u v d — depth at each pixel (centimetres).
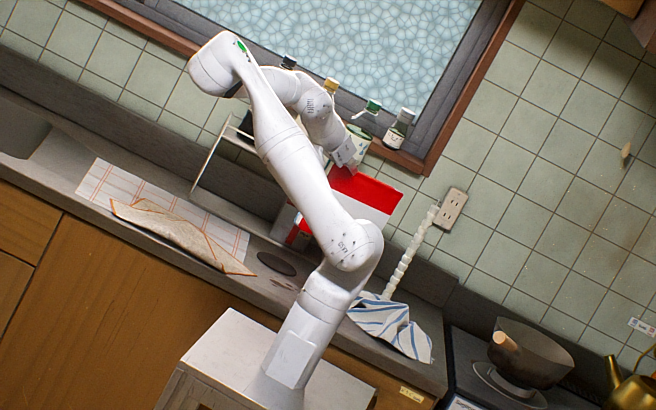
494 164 444.1
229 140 444.5
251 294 395.3
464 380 409.1
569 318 452.6
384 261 448.5
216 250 405.8
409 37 444.9
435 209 427.9
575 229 447.3
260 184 444.8
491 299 452.0
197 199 432.6
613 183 444.4
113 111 441.6
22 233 394.5
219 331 367.2
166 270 395.6
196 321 398.1
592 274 449.8
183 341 399.2
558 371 414.2
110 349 400.1
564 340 452.6
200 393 344.4
